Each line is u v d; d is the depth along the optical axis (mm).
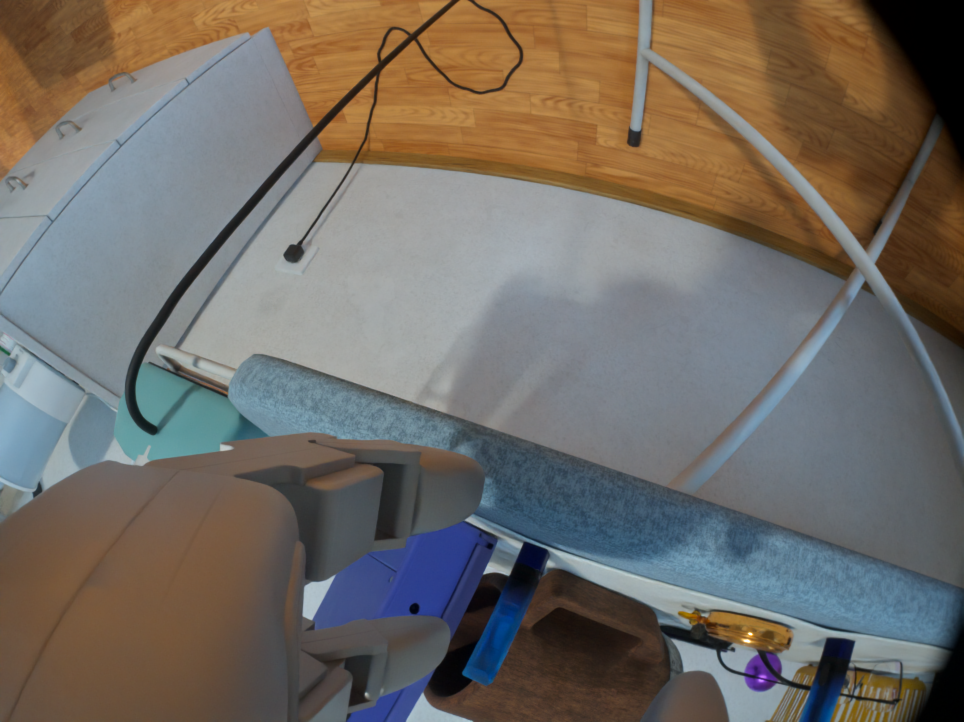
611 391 664
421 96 876
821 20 257
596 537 134
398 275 886
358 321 860
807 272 628
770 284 648
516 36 639
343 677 97
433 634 125
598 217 826
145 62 1020
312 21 768
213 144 844
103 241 704
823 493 467
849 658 95
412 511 109
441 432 162
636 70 568
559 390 690
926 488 362
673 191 770
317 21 764
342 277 925
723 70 471
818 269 621
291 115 1011
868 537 398
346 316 873
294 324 901
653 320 694
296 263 972
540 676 218
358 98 951
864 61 248
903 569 77
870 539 395
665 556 122
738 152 591
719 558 113
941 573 280
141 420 247
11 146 1837
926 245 375
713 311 665
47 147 894
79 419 975
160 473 51
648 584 154
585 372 691
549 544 170
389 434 167
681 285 706
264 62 856
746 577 108
